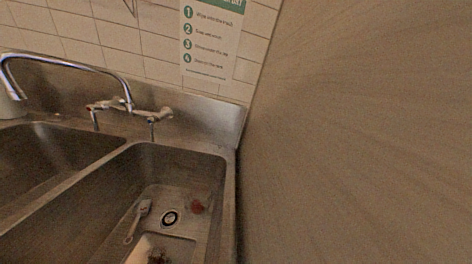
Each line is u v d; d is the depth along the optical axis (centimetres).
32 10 32.2
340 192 8.3
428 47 5.3
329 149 10.0
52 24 34.4
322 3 14.6
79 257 29.0
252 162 31.5
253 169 29.4
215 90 46.8
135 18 34.6
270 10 34.1
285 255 12.3
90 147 47.0
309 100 13.8
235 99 48.9
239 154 54.0
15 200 37.6
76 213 27.3
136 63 41.3
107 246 35.2
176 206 51.5
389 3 7.2
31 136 39.9
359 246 6.6
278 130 20.3
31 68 37.6
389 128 6.4
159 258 35.9
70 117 46.2
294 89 17.7
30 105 44.7
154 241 39.3
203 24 35.5
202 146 52.6
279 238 13.9
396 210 5.5
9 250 17.3
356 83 8.7
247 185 31.6
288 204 13.7
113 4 32.7
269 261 14.8
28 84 40.4
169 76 43.9
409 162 5.4
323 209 9.3
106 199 35.2
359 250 6.5
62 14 33.2
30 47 37.3
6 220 17.7
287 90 19.9
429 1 5.4
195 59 40.6
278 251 13.6
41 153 43.2
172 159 50.9
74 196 26.5
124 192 42.2
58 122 42.4
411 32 6.0
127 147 40.7
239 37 37.3
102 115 47.8
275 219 15.6
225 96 48.1
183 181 58.2
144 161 49.4
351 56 9.5
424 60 5.4
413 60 5.8
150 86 42.0
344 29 10.6
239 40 38.2
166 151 48.7
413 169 5.2
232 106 46.4
